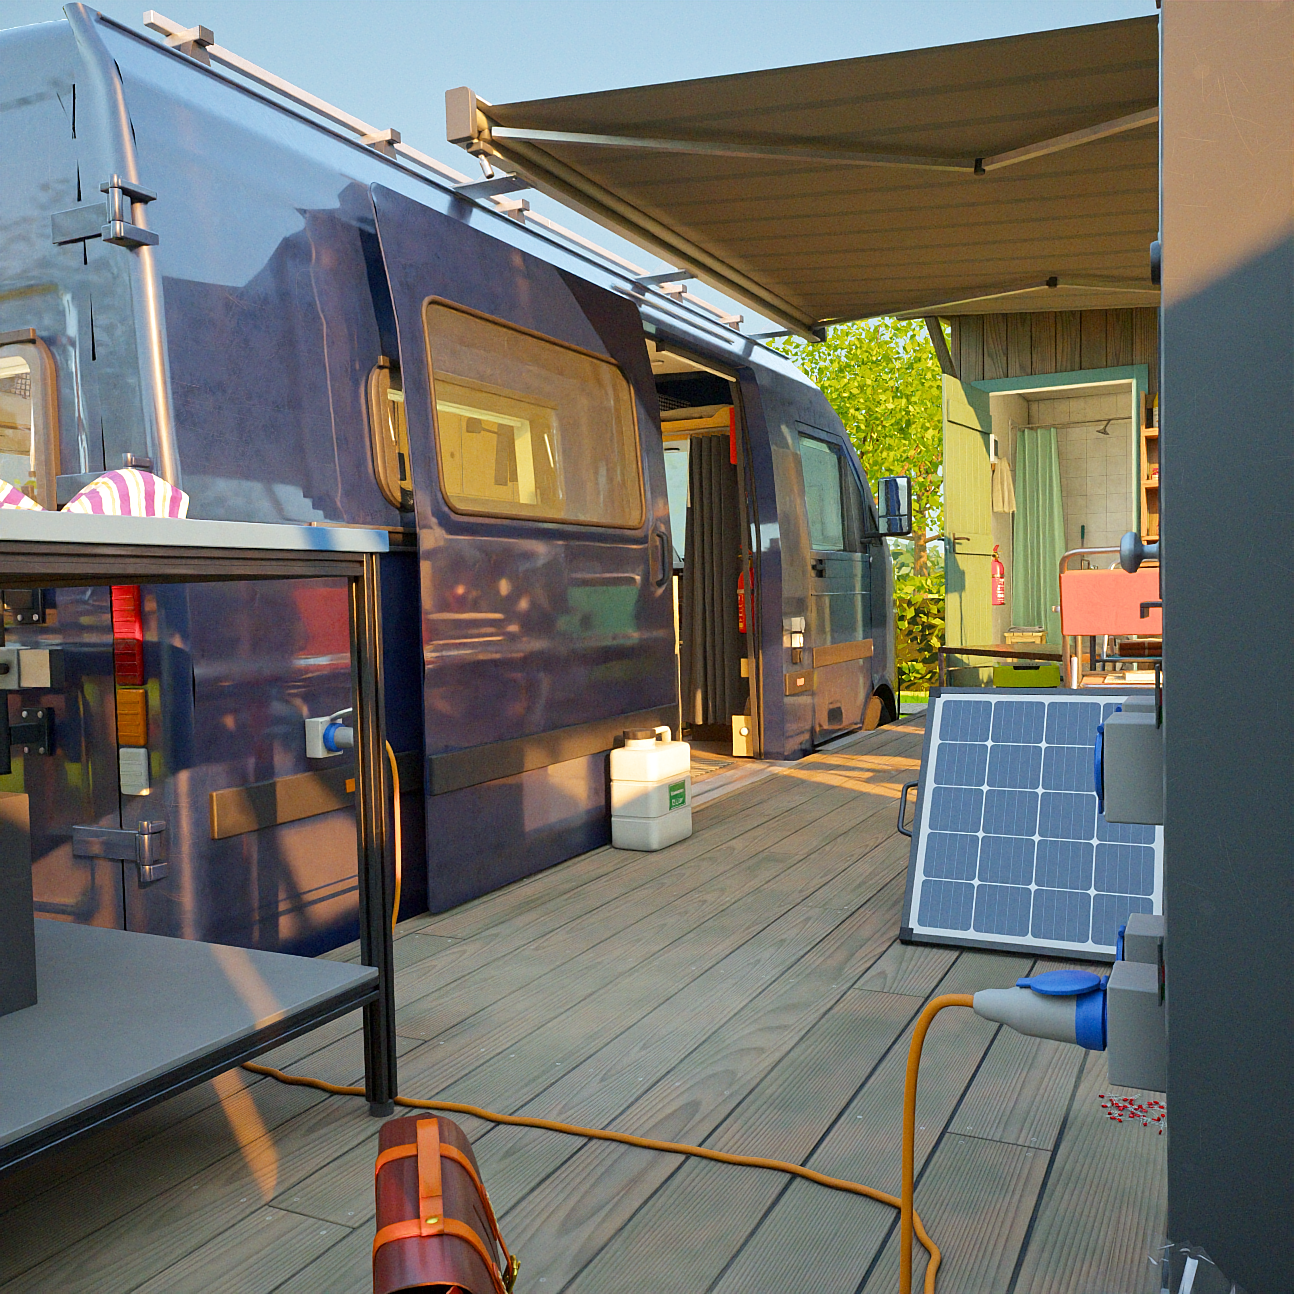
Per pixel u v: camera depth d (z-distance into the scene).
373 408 2.918
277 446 2.627
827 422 6.372
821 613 6.004
